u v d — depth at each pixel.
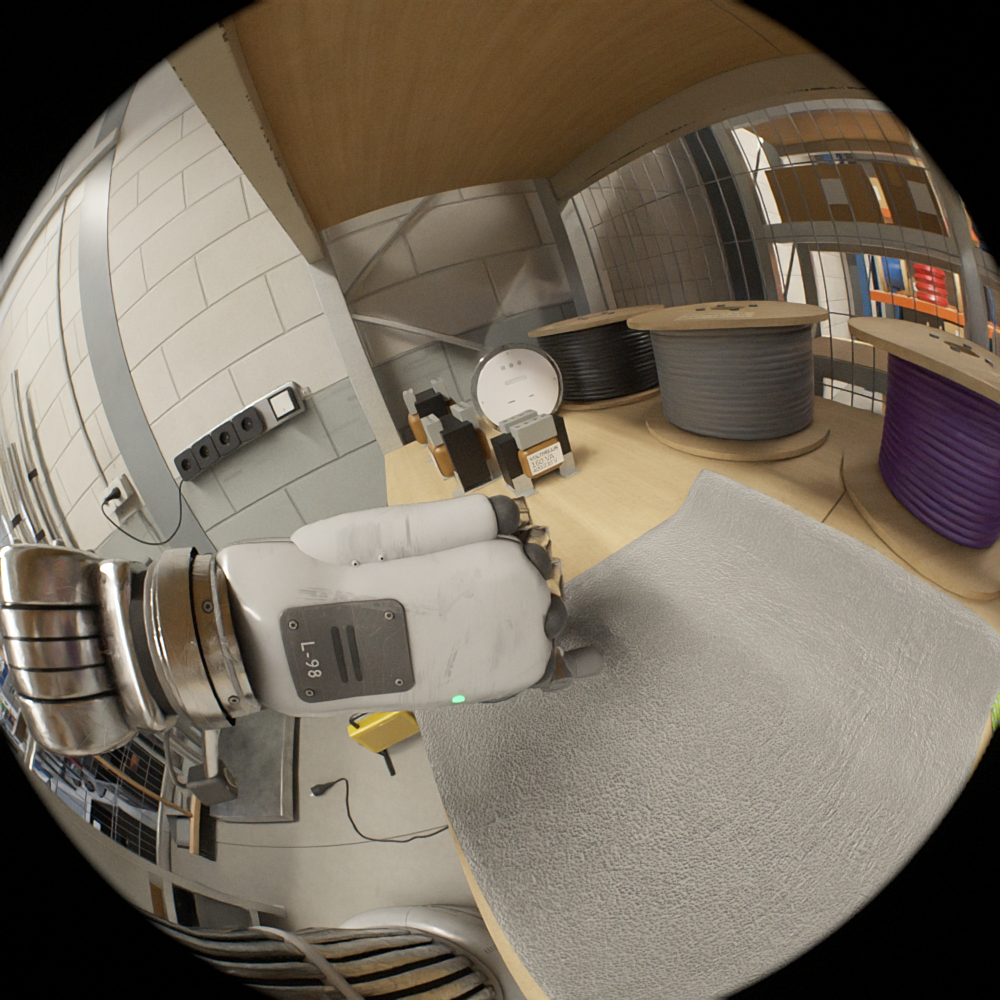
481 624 0.111
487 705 0.206
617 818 0.116
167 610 0.061
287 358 0.789
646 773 0.134
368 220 0.710
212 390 0.732
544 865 0.103
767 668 0.152
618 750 0.152
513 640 0.116
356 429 0.930
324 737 0.972
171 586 0.066
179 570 0.071
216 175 0.446
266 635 0.084
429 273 0.830
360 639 0.096
